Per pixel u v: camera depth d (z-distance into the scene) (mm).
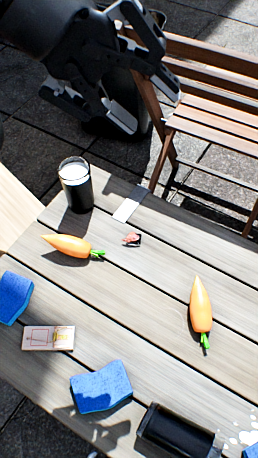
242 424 644
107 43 329
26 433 1118
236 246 836
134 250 837
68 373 699
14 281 773
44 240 856
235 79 769
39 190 1621
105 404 644
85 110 395
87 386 660
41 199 1595
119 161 1698
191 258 823
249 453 596
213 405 663
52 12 294
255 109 839
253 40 2193
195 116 1175
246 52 2128
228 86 794
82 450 1091
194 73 804
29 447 1097
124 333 738
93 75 357
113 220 881
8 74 2071
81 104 408
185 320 749
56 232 881
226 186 1607
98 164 1692
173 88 363
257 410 655
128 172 1662
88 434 642
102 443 634
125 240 835
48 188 1629
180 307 764
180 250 841
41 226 877
